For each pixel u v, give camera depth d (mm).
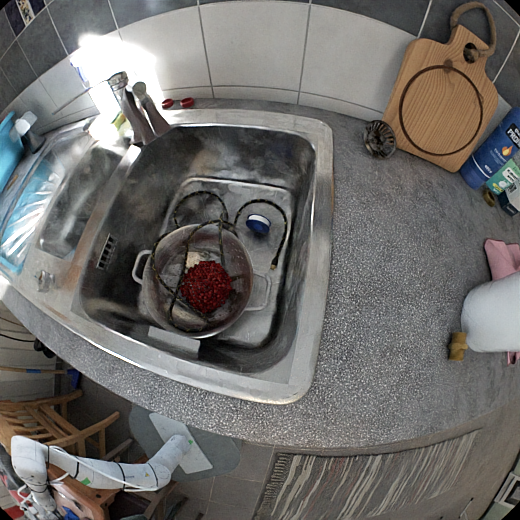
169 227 469
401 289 244
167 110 381
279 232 460
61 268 257
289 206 482
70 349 216
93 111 413
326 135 337
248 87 359
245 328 393
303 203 363
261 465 821
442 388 190
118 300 343
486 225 281
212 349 301
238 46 265
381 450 801
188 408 200
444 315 227
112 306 317
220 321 360
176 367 215
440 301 235
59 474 239
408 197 295
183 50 272
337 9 156
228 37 246
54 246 319
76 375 929
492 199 297
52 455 161
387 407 192
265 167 443
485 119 178
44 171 363
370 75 263
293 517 629
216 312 384
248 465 821
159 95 387
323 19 183
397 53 195
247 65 306
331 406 199
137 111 249
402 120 281
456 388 186
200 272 418
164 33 226
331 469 781
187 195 491
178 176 483
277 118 355
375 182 303
